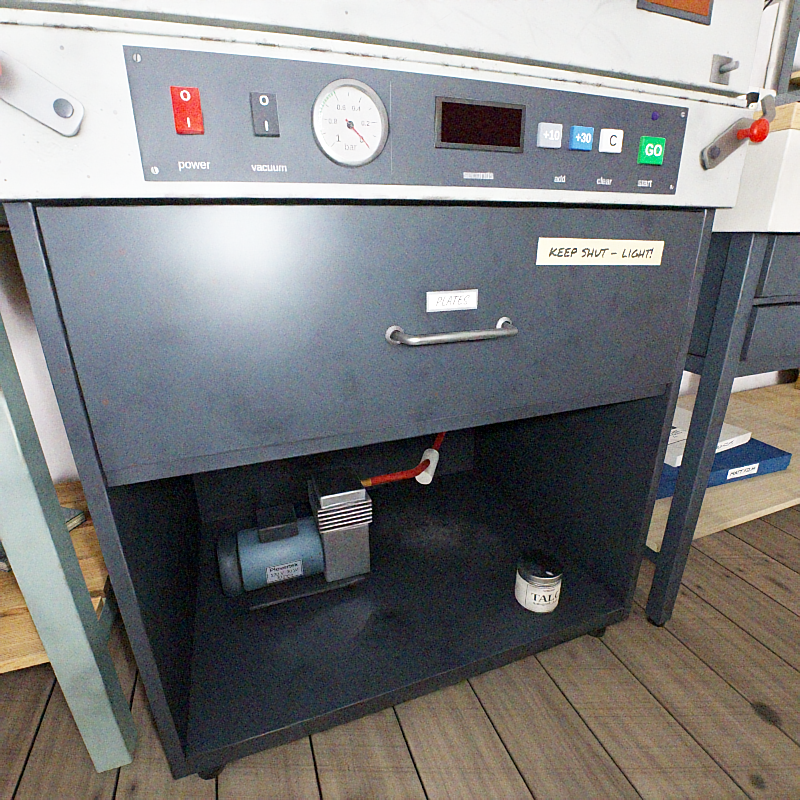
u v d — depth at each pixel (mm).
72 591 544
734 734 673
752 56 509
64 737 686
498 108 423
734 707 714
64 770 640
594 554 877
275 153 375
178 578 721
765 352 694
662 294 604
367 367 491
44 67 309
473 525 1067
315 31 362
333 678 695
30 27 300
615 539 819
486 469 1251
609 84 459
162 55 328
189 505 940
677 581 835
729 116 524
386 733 694
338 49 368
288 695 669
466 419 570
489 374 548
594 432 836
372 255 453
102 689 595
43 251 361
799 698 722
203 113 349
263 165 375
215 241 401
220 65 342
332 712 645
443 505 1149
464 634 770
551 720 707
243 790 619
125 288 388
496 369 549
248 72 350
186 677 668
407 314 487
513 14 405
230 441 465
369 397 503
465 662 718
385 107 393
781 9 1313
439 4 382
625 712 715
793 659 792
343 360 479
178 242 391
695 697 733
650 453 722
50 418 1015
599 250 545
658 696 738
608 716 710
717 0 470
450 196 441
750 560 1046
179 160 354
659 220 562
